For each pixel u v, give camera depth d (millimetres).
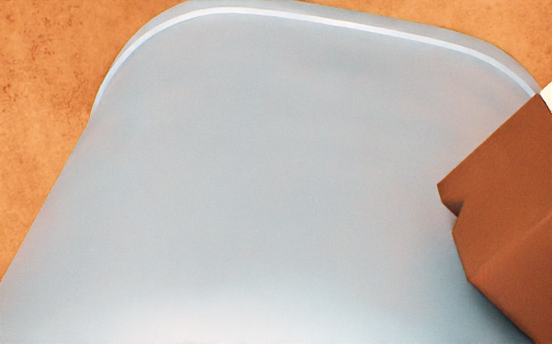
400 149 101
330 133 101
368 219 82
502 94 137
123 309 69
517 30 1120
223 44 132
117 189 91
